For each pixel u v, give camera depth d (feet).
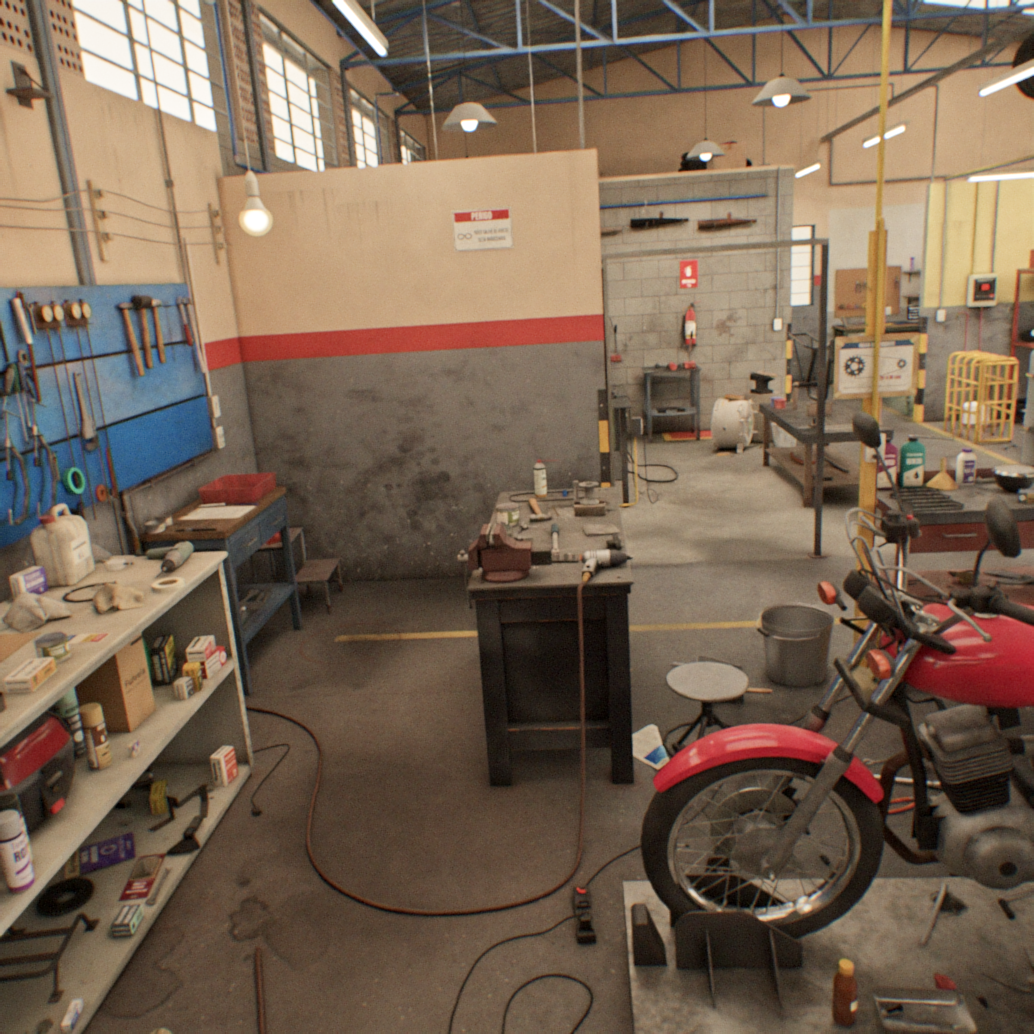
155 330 14.283
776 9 40.094
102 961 8.477
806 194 43.397
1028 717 12.076
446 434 18.526
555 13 32.244
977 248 31.645
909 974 7.286
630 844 9.954
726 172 32.114
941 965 7.357
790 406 26.721
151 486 14.067
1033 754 6.999
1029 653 6.308
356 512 19.100
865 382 12.195
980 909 7.951
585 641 10.892
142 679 9.913
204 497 15.231
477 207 17.302
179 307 15.119
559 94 42.915
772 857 7.084
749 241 32.684
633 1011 7.101
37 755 7.872
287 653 15.853
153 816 10.810
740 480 26.311
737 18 40.077
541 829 10.329
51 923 9.047
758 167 32.003
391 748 12.360
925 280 32.037
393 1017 7.811
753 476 26.698
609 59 41.538
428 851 10.064
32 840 7.825
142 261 14.332
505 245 17.448
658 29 38.606
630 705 10.847
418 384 18.287
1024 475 12.512
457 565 19.273
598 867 9.604
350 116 28.576
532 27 33.180
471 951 8.520
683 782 7.176
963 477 13.298
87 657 8.122
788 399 34.088
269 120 20.781
